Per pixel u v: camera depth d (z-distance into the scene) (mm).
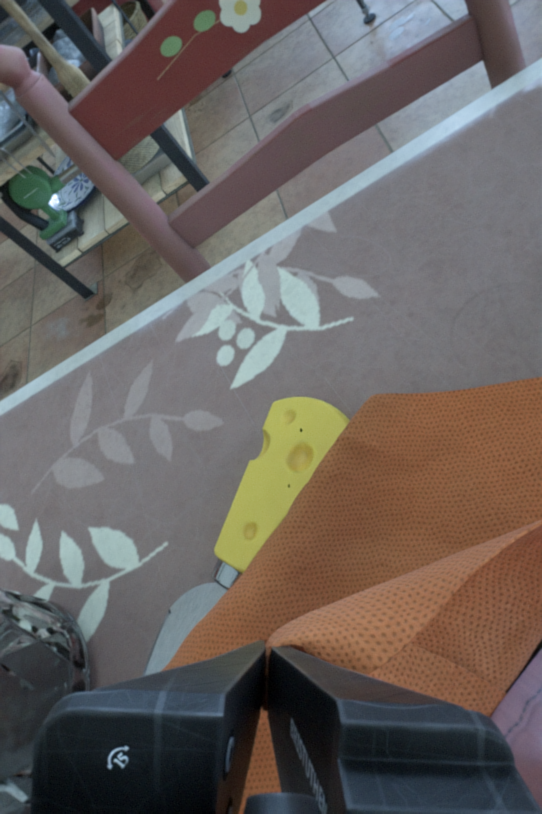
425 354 322
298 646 166
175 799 96
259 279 410
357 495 283
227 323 407
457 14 1745
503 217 338
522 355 294
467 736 98
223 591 298
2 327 2199
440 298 334
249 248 429
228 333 402
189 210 578
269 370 371
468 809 88
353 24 2003
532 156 346
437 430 292
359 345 346
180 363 412
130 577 349
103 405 431
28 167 1734
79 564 373
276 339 380
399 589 173
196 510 348
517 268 319
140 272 1921
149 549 352
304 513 276
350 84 525
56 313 2057
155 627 324
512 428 278
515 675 222
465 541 264
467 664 217
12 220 2620
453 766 97
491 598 213
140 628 328
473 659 217
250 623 263
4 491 443
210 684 109
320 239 398
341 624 166
